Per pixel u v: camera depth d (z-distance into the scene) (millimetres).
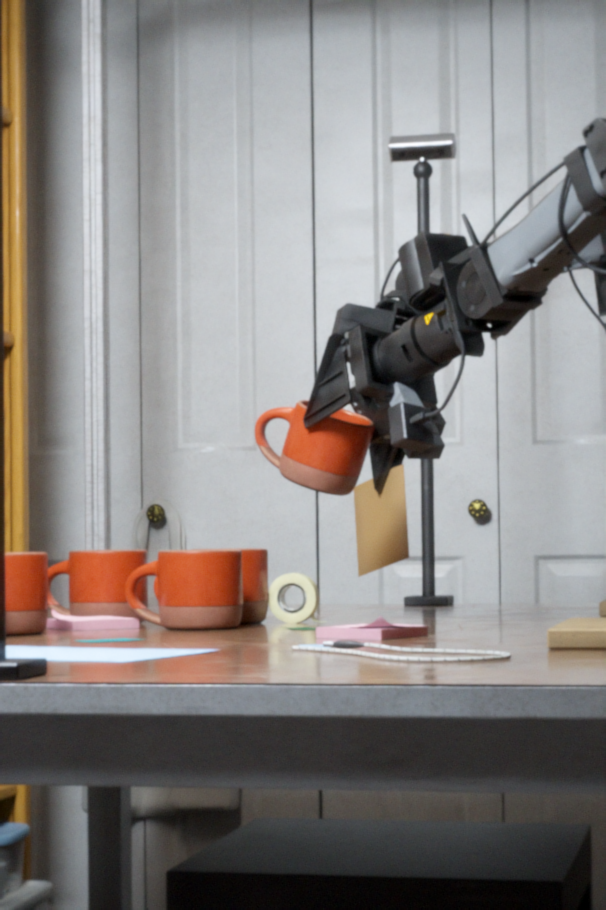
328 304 3214
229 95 3261
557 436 3142
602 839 3100
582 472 3124
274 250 3235
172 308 3267
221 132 3261
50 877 3277
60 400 3301
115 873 2739
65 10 3322
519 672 1385
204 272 3259
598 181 1779
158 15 3288
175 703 1327
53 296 3310
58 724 1355
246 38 3265
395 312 2256
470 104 3179
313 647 1659
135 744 1343
